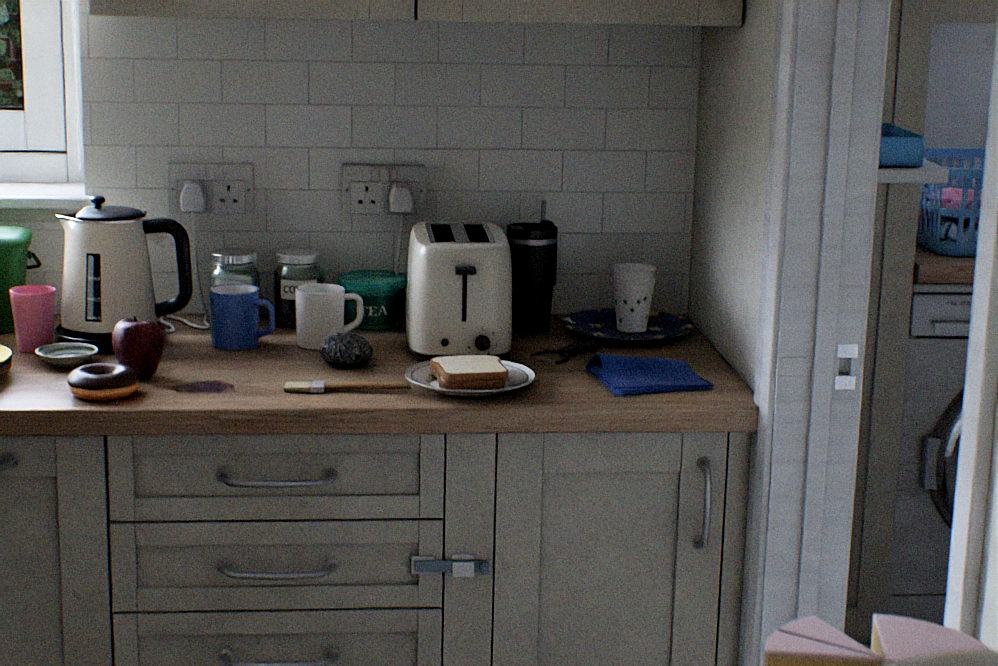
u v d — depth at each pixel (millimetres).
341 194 3056
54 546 2571
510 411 2536
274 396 2566
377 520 2600
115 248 2778
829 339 2508
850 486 2584
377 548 2618
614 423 2555
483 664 2670
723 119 2880
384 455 2584
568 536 2641
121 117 2990
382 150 3044
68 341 2798
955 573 1753
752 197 2679
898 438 3845
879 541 3899
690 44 3049
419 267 2751
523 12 2688
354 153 3041
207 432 2501
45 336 2781
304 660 2650
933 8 3624
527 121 3055
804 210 2471
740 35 2759
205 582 2606
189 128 3004
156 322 2866
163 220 2828
